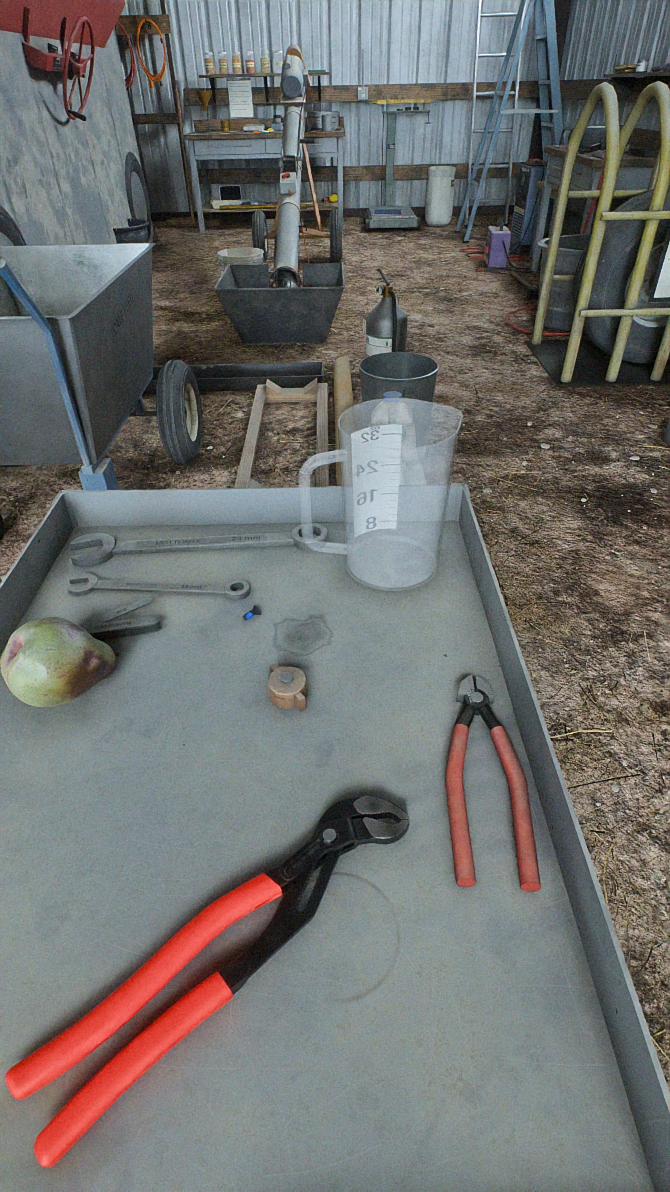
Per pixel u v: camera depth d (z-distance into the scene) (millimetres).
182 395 2346
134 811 441
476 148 6983
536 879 387
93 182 4777
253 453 2526
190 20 6314
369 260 5550
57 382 1757
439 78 6601
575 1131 303
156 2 6228
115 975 360
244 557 678
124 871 408
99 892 397
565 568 1992
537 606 1850
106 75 5123
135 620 583
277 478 2484
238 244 6223
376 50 6459
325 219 7302
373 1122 307
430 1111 310
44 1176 294
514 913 383
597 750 1449
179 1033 327
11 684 477
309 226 6955
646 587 1911
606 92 2645
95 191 4811
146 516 723
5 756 480
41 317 1543
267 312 3591
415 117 6815
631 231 2949
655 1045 1005
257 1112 310
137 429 2866
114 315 1988
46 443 1906
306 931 377
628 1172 291
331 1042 333
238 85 6471
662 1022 1029
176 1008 333
